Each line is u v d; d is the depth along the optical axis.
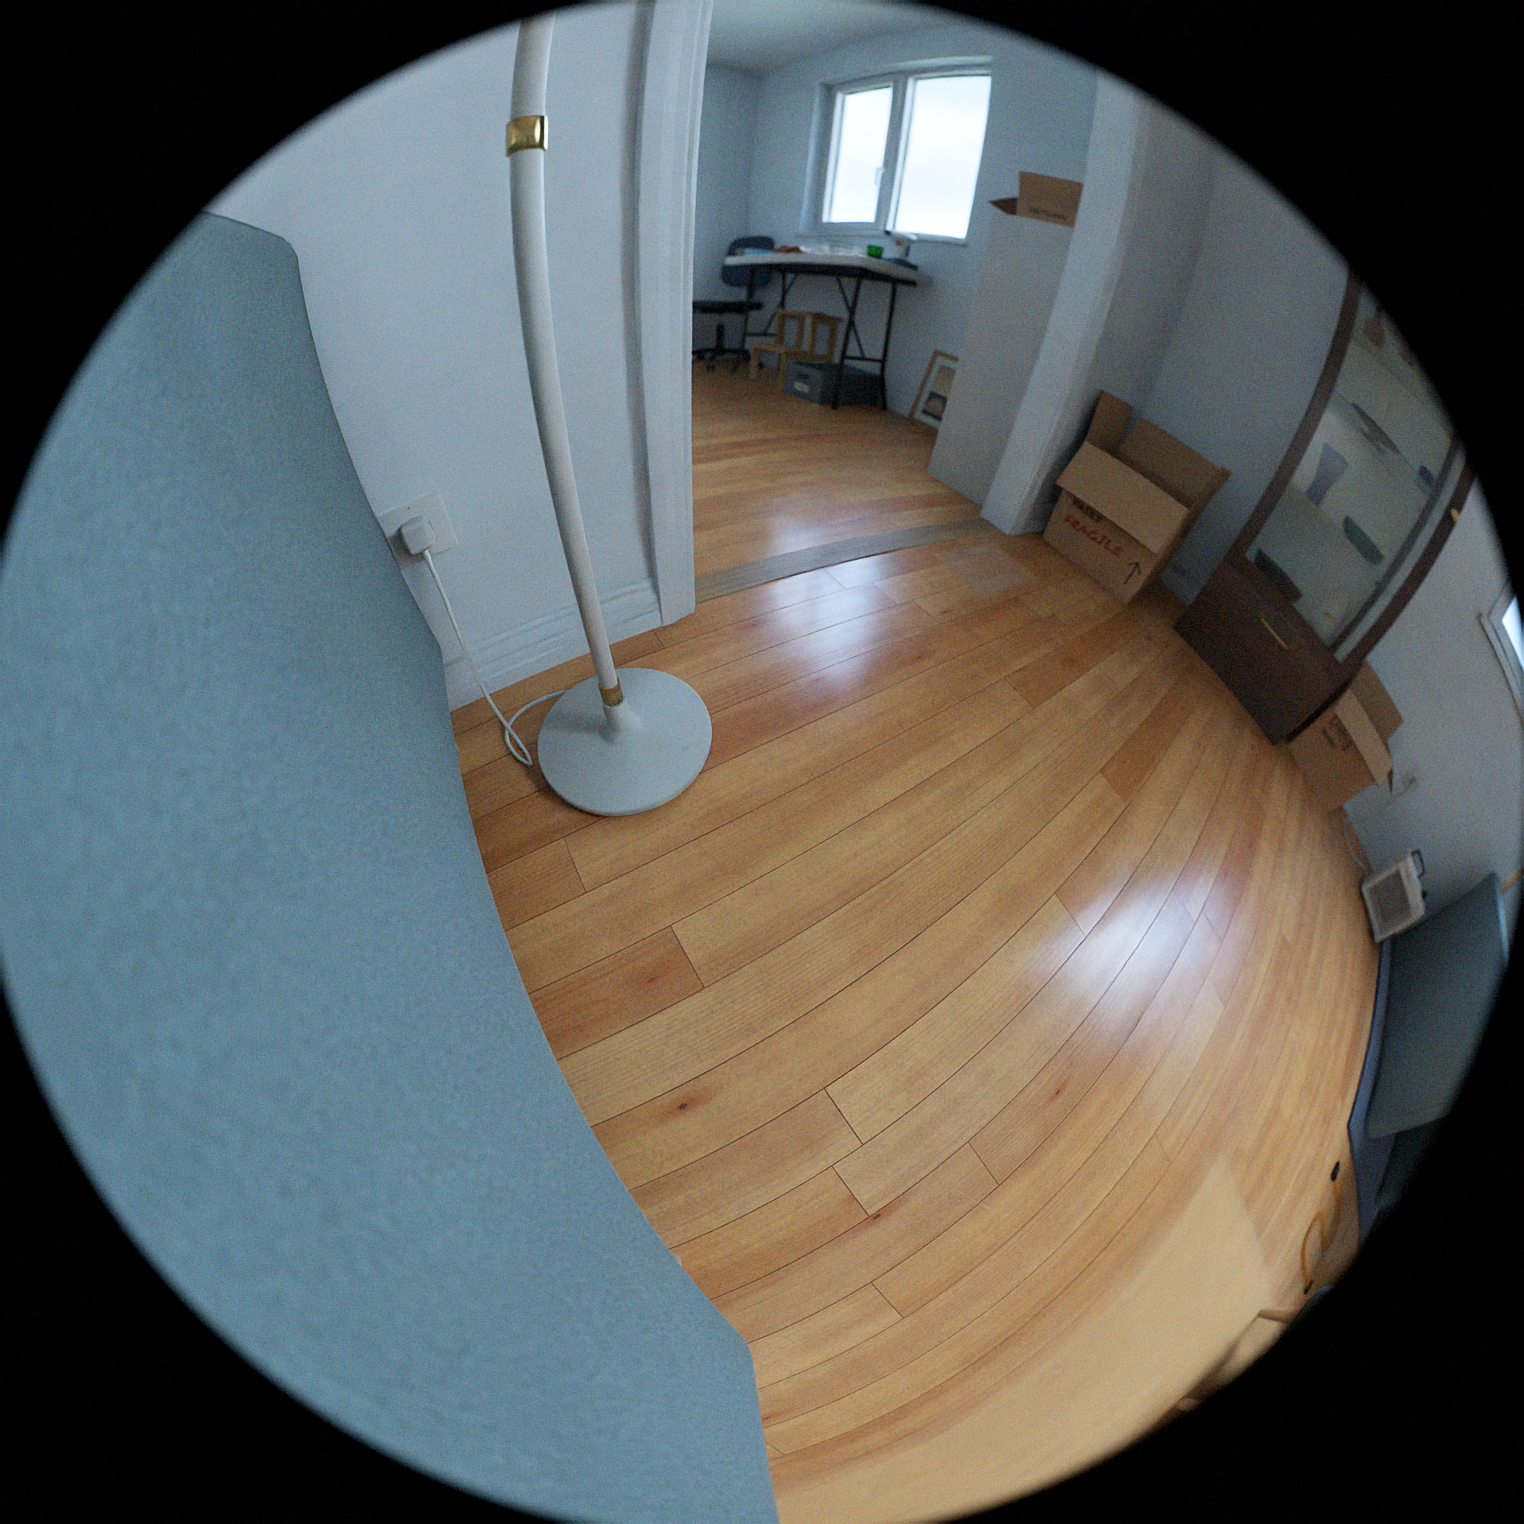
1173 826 0.601
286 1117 0.053
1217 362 0.528
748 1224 0.316
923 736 0.663
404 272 0.174
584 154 0.145
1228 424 0.637
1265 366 0.380
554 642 0.660
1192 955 0.473
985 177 0.590
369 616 0.265
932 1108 0.389
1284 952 0.452
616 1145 0.355
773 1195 0.336
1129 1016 0.432
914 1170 0.350
